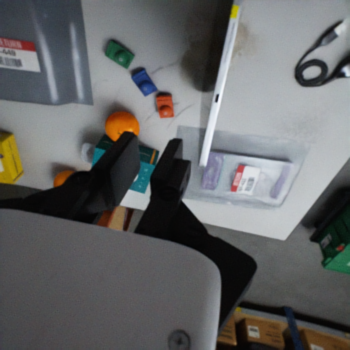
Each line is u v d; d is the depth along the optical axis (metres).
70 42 0.462
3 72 0.464
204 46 0.452
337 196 1.736
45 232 0.097
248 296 2.521
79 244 0.093
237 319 2.491
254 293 2.483
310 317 2.627
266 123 0.523
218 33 0.301
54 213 0.114
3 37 0.431
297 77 0.465
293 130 0.527
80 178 0.134
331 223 1.681
